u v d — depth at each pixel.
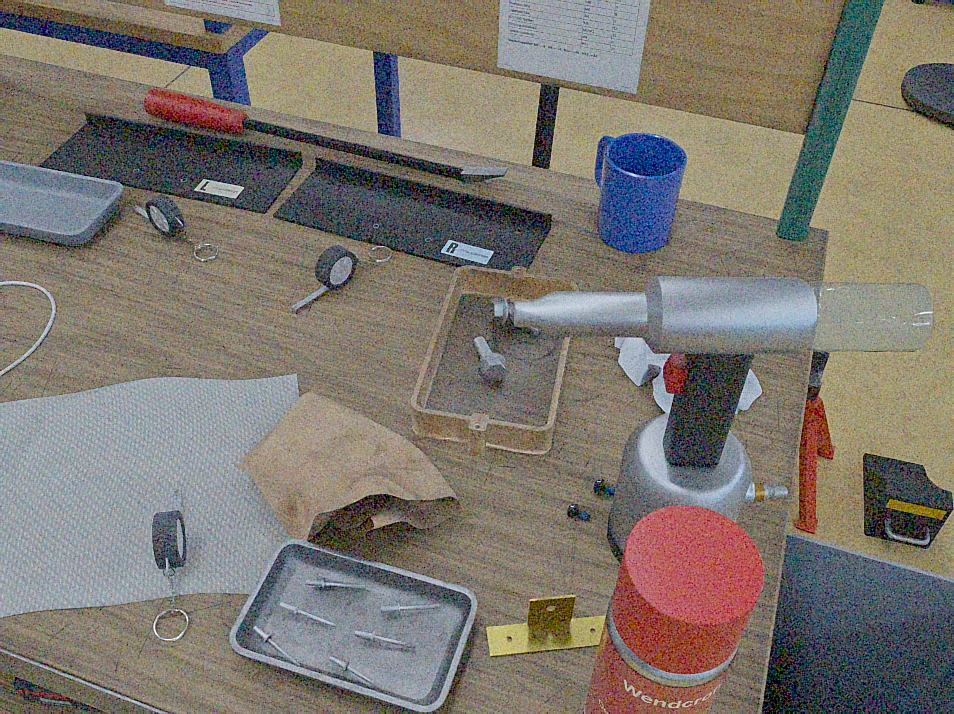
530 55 0.948
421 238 0.968
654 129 2.773
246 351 0.852
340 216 0.991
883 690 1.387
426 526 0.718
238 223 0.985
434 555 0.705
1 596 0.671
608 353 0.861
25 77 1.191
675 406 0.608
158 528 0.667
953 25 3.311
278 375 0.832
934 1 3.447
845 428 1.964
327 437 0.764
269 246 0.960
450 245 0.960
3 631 0.653
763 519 0.734
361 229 0.976
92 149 1.071
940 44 3.205
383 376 0.834
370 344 0.862
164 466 0.757
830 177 2.618
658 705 0.461
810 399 1.655
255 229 0.979
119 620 0.661
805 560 1.258
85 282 0.914
